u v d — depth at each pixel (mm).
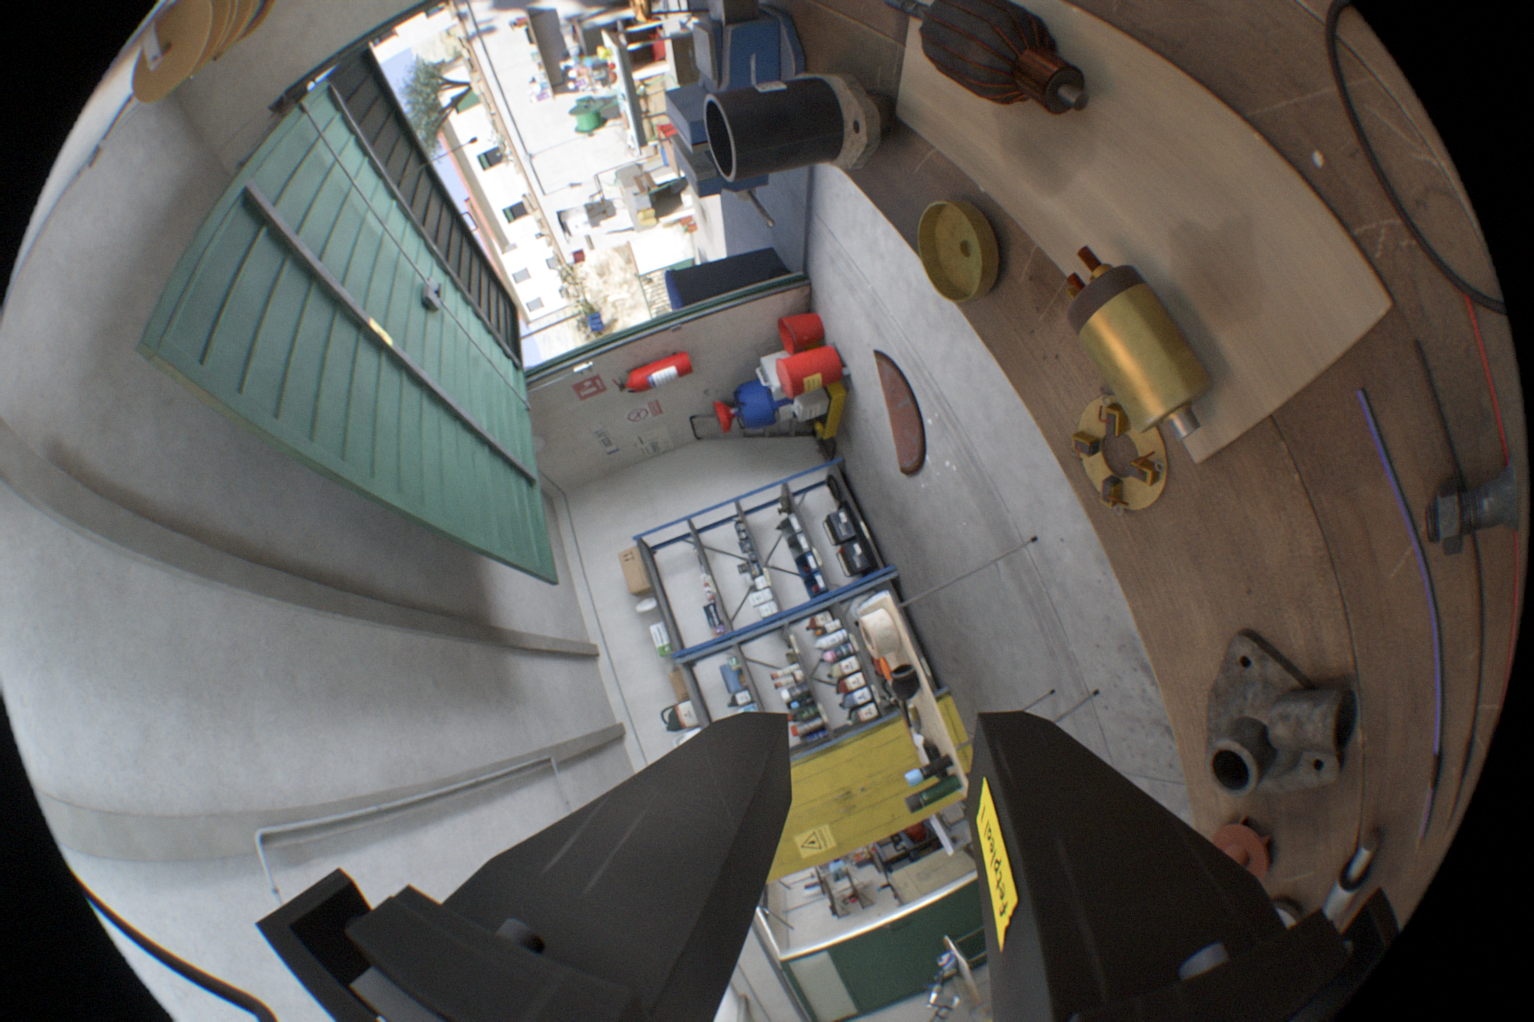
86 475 298
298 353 855
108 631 312
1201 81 87
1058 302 255
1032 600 1854
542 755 2190
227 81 435
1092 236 198
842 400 3308
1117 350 175
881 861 4735
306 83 721
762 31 351
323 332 971
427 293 1635
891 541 3451
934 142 278
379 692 1308
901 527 3154
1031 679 2024
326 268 988
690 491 4291
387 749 1215
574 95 4004
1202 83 87
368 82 1120
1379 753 60
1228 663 181
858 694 3298
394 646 1500
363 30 695
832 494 4068
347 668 1195
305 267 883
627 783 75
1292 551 135
